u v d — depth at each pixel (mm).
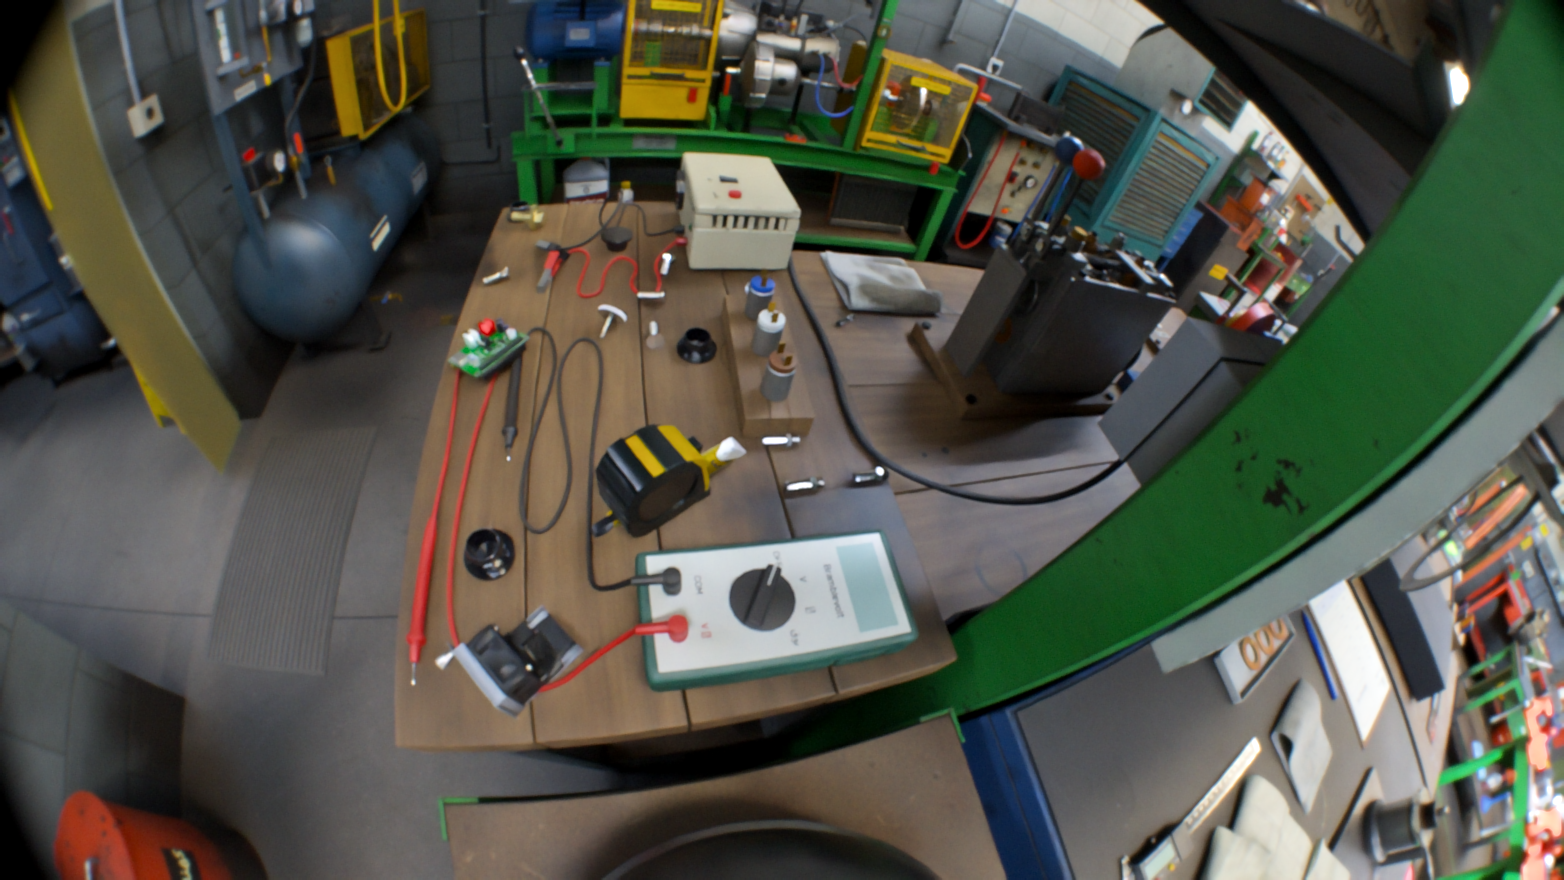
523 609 291
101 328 731
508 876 198
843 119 1825
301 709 707
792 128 1901
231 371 919
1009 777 318
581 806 241
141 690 391
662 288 524
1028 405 646
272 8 451
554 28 1240
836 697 327
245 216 695
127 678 357
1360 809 266
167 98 369
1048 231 485
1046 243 499
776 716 725
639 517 321
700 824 253
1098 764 304
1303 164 2854
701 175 534
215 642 667
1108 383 705
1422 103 77
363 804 651
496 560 292
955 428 612
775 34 1472
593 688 273
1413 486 115
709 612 287
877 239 2207
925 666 334
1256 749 322
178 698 513
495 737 236
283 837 503
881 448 562
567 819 233
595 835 232
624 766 908
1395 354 96
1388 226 88
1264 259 3251
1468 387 69
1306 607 467
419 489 316
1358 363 111
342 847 566
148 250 499
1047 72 2149
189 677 576
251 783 534
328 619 859
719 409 436
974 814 287
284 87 680
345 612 892
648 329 479
